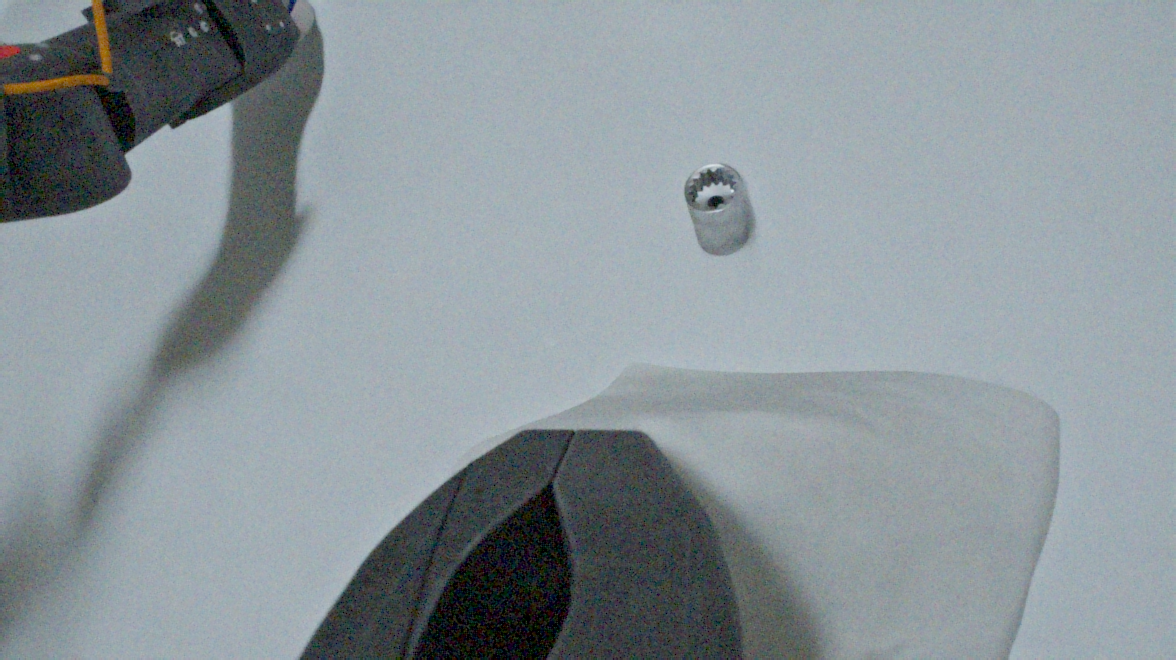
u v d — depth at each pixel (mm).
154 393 470
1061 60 359
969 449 245
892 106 379
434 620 99
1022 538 241
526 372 387
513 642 127
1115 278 311
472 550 110
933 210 350
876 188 364
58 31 709
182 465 438
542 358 387
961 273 333
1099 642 264
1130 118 337
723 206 335
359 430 406
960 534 226
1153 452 282
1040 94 355
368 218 470
